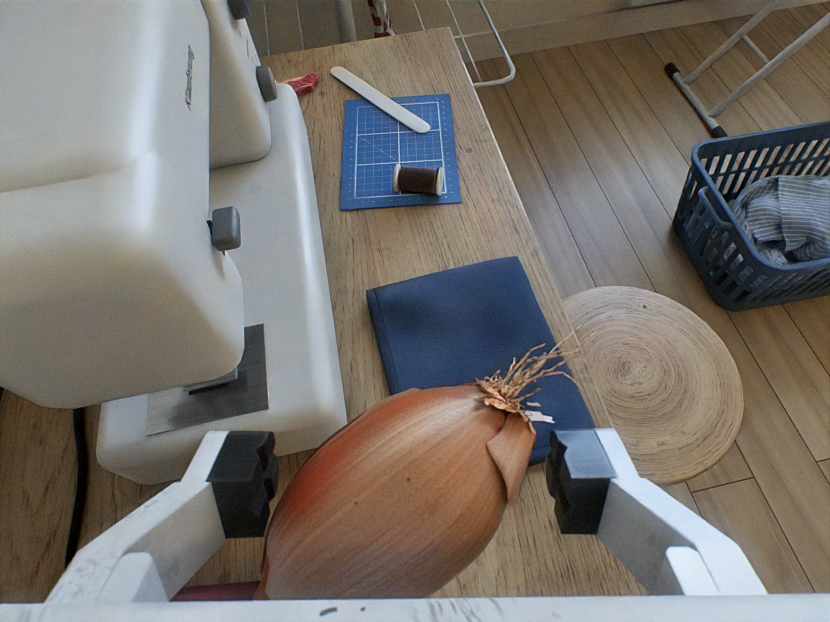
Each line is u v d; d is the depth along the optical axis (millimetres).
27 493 421
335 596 103
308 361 382
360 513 101
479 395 115
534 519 397
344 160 600
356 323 491
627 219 1481
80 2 272
